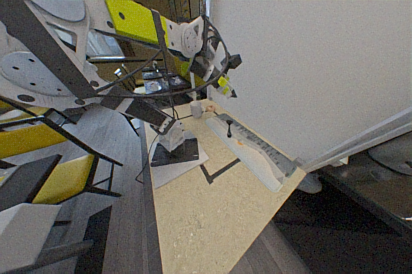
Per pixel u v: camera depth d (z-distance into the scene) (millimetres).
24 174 460
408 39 164
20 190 410
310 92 291
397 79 183
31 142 664
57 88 106
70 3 91
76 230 810
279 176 352
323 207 531
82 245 658
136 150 1430
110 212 890
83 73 116
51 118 2001
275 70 349
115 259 704
